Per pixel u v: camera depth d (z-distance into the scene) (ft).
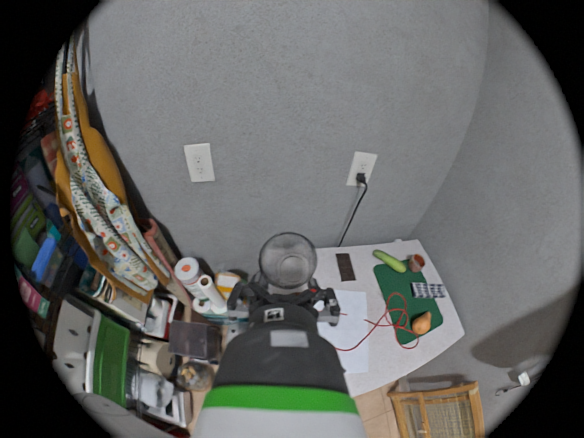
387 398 2.013
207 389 1.839
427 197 2.368
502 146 1.019
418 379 1.852
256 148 1.584
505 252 1.054
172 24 0.571
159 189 1.664
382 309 1.740
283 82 1.195
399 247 2.512
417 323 1.430
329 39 0.945
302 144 1.622
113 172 1.077
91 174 0.857
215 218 2.105
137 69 0.732
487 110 1.087
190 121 1.266
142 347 1.497
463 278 1.687
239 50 0.936
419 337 1.415
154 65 0.786
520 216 0.863
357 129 1.562
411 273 2.130
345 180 1.978
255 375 0.213
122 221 1.238
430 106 1.367
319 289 0.762
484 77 0.900
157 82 0.910
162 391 1.152
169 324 2.272
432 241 2.420
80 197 0.744
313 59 1.073
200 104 1.186
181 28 0.636
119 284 1.287
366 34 0.894
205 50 0.861
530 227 0.709
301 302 0.620
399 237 3.010
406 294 1.876
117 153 1.200
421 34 0.793
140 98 0.941
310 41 0.955
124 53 0.539
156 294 2.639
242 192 1.905
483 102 1.103
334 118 1.470
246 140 1.512
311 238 2.617
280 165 1.749
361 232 2.697
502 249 1.107
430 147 1.744
